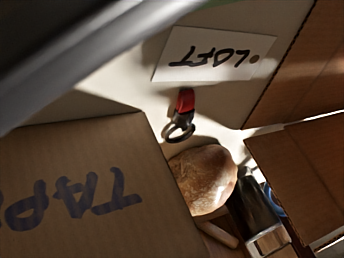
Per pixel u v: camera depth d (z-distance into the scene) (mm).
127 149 241
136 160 237
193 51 239
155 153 247
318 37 283
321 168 370
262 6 231
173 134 325
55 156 220
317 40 286
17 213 185
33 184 201
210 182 340
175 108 289
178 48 231
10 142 216
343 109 458
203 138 357
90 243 188
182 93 268
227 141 388
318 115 433
